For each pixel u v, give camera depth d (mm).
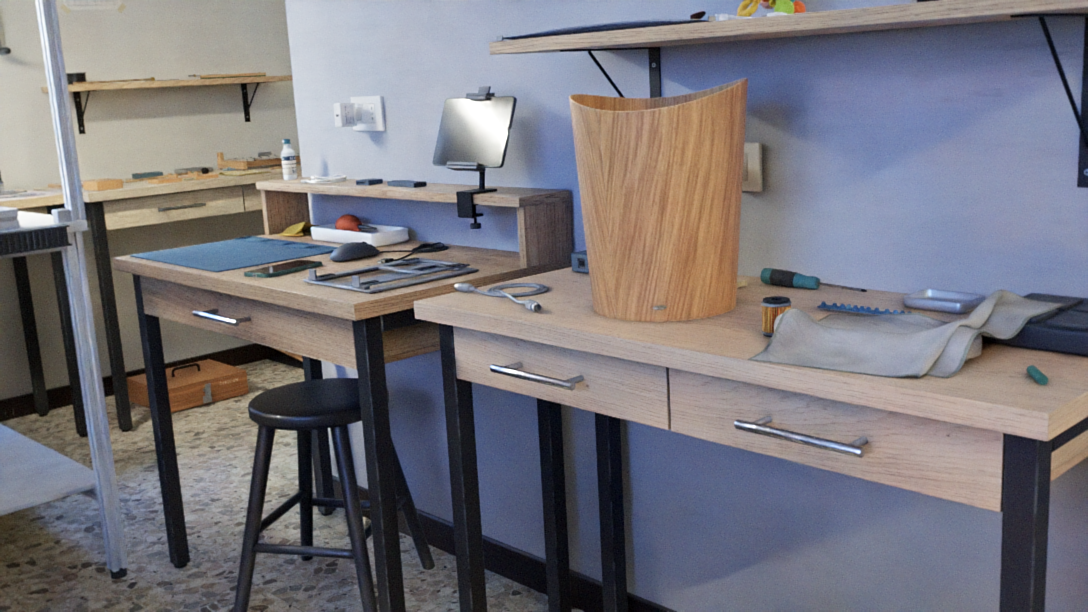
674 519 2059
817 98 1680
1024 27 1441
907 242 1616
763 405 1339
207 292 2210
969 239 1547
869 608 1780
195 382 3903
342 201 2670
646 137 1464
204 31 4241
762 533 1912
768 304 1398
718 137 1483
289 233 2631
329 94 2627
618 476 2083
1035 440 1100
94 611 2395
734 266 1570
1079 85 1404
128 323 4165
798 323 1351
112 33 4001
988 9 1201
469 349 1737
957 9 1226
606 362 1521
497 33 2167
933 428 1180
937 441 1179
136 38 4064
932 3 1245
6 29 3754
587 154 1528
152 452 3450
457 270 2023
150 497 3062
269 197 2677
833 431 1272
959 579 1654
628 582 2181
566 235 2091
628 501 2139
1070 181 1434
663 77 1888
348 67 2551
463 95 2275
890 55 1582
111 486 2514
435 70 2326
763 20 1409
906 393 1161
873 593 1769
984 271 1539
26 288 3819
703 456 1978
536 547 2371
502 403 2366
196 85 4244
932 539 1675
